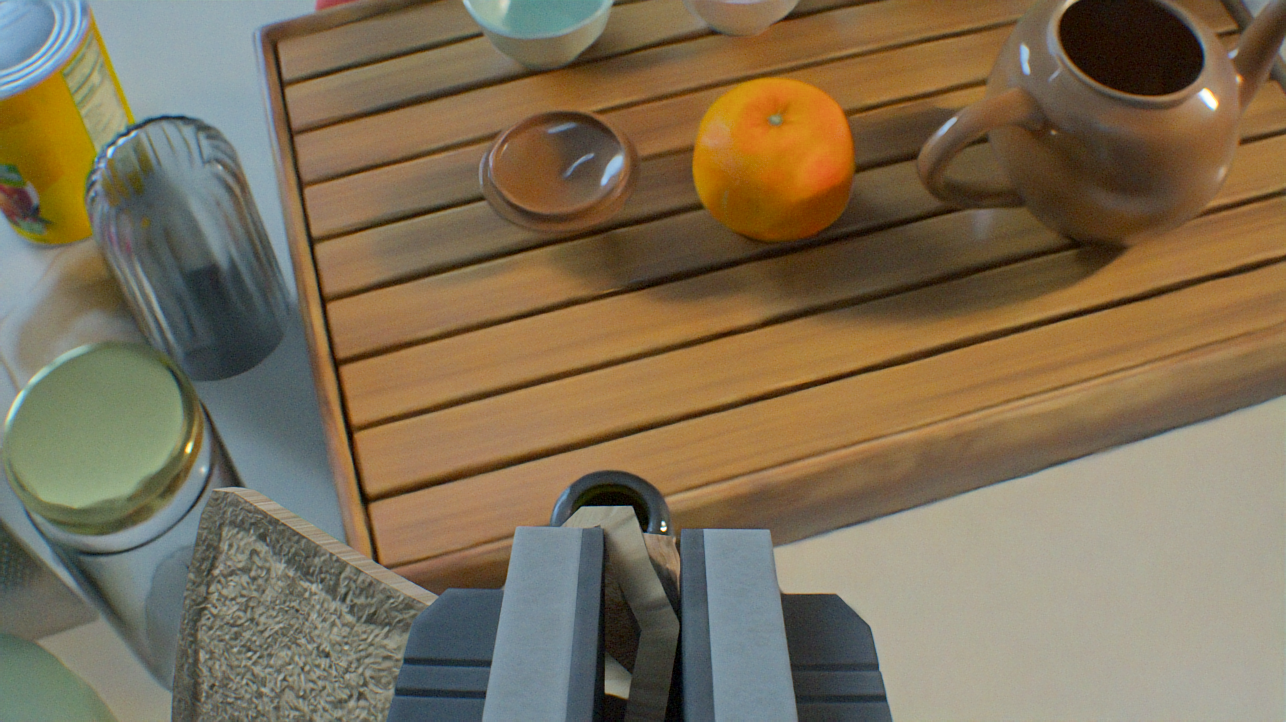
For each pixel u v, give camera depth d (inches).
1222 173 21.96
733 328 23.24
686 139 25.18
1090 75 24.60
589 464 22.01
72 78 24.26
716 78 25.91
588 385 22.72
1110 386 22.18
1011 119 21.52
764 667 3.95
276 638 5.98
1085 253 23.68
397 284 24.08
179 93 28.80
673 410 22.44
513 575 4.40
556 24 26.41
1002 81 22.41
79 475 17.74
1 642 19.64
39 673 19.35
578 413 22.47
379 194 24.82
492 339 23.22
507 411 22.53
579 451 22.15
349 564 5.69
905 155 24.93
